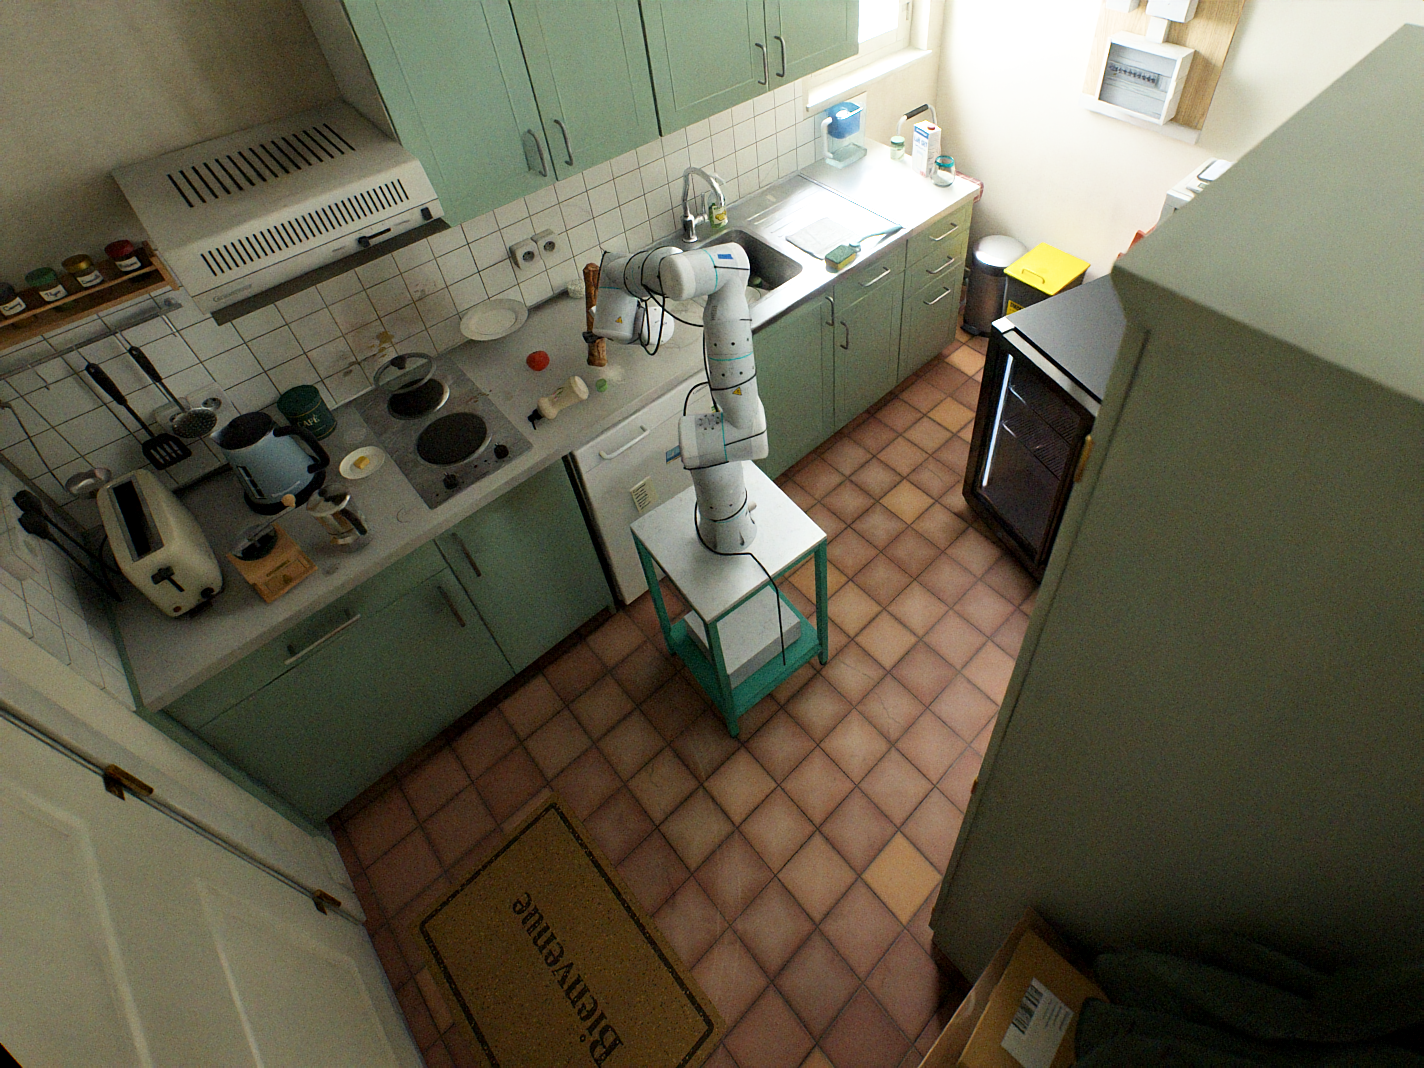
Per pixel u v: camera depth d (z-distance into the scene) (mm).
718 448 1768
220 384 1949
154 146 1640
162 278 1692
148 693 1591
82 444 1800
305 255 1505
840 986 1915
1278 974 759
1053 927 1339
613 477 2271
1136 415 649
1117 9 2663
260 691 1780
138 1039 965
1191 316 566
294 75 1754
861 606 2674
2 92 1444
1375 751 639
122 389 1804
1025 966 1186
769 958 1960
